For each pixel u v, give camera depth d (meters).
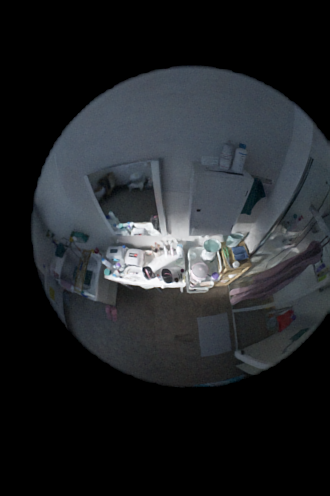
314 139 0.214
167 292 1.624
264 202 0.879
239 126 0.443
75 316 0.811
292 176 0.529
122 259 1.108
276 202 0.745
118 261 1.121
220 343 1.073
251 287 0.866
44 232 0.761
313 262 0.341
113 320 1.112
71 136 0.242
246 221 1.058
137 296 1.509
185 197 0.815
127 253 1.113
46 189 0.395
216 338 1.141
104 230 1.011
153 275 0.981
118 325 1.095
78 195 0.647
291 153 0.470
